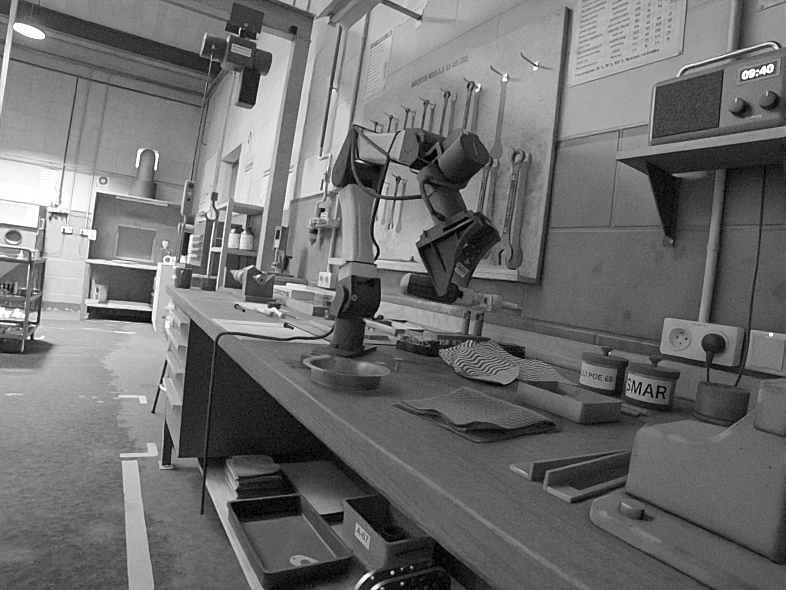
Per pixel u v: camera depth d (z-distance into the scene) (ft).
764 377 2.576
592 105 3.808
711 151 2.545
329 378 2.093
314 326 4.177
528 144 4.325
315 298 5.532
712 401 2.183
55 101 19.959
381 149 2.720
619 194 3.536
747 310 2.693
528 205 4.263
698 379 2.821
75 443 7.393
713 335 2.696
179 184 23.344
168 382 6.794
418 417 1.816
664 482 1.054
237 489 5.347
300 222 9.404
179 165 23.244
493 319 4.587
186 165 23.428
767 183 2.652
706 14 3.027
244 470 5.517
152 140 22.416
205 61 20.674
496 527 1.003
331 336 3.751
